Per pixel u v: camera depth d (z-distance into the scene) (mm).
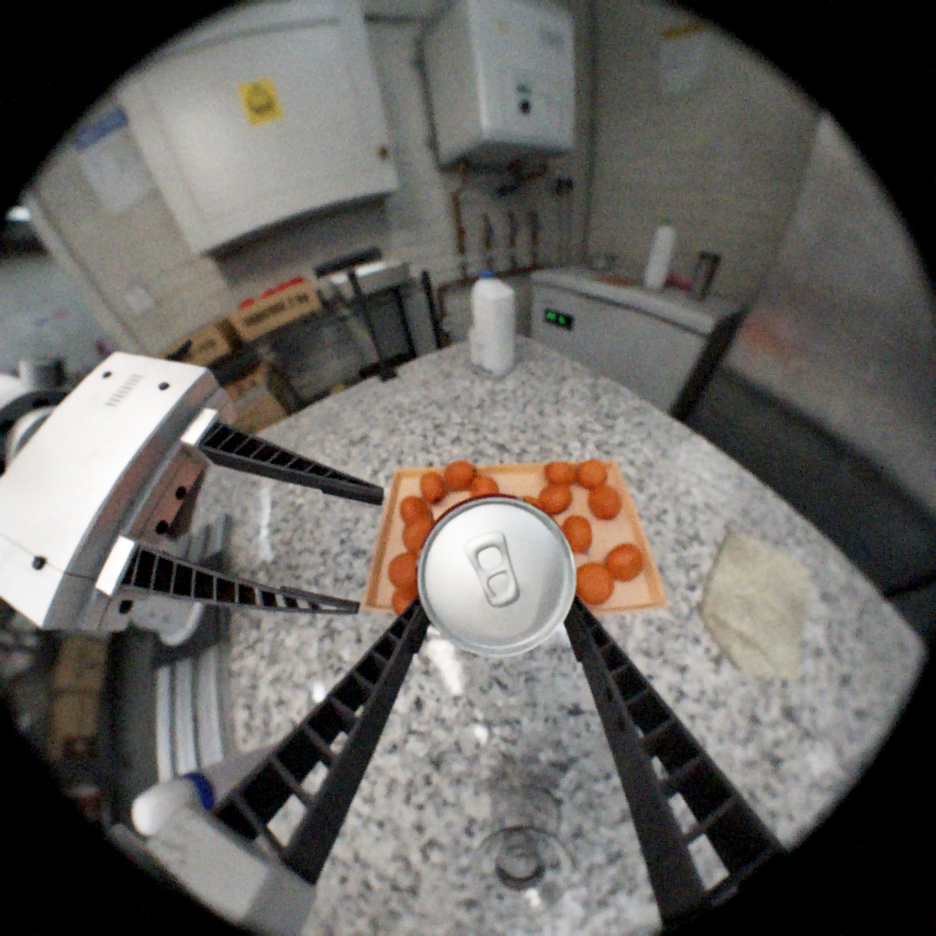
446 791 164
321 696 238
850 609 146
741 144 342
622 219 942
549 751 179
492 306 477
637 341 800
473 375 659
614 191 875
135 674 710
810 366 271
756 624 177
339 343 1022
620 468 398
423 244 899
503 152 577
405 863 113
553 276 973
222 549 378
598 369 1041
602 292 789
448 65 349
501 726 204
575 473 350
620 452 420
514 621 82
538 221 971
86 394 68
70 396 64
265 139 343
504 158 644
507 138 484
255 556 384
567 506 326
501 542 89
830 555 202
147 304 512
